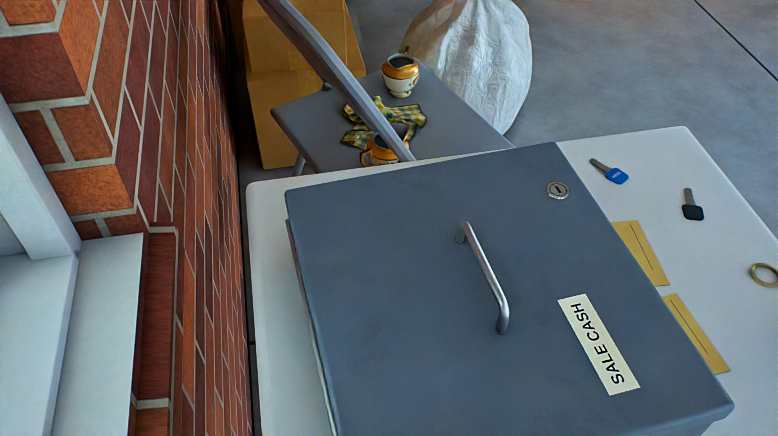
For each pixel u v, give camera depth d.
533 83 2.123
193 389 0.781
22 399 0.506
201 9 1.496
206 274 1.009
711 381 0.482
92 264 0.618
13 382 0.516
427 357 0.496
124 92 0.649
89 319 0.576
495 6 1.706
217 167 1.364
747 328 0.615
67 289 0.580
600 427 0.458
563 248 0.571
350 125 1.272
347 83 0.866
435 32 1.706
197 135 1.131
